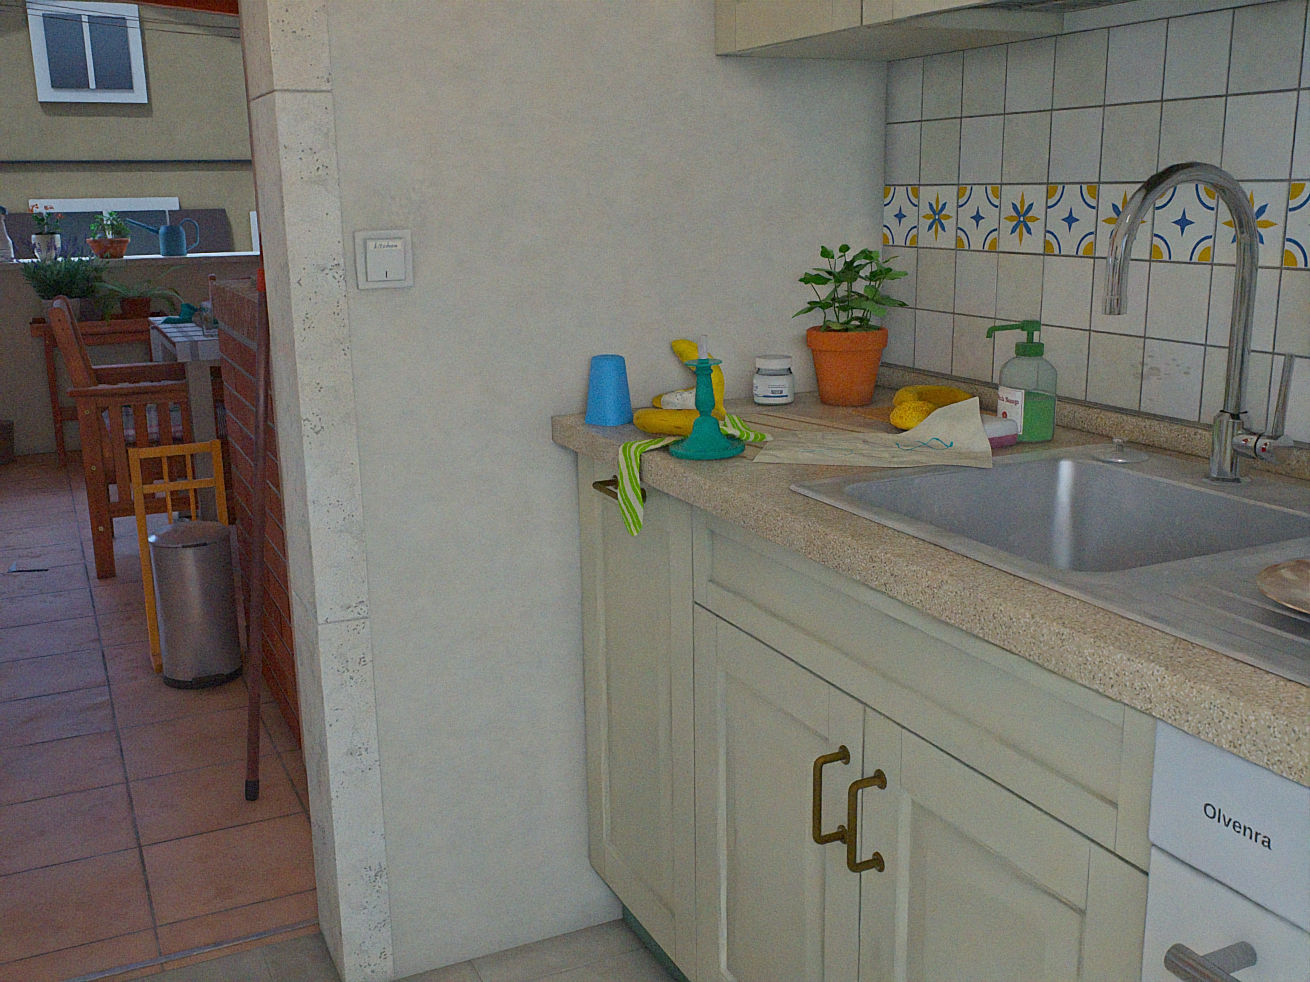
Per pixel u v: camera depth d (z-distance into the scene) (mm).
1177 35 1630
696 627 1743
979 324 2031
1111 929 1089
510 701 2110
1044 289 1892
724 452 1693
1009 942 1216
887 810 1375
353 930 2069
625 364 2076
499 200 1934
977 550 1244
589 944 2211
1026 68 1875
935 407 1862
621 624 1983
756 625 1591
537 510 2062
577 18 1929
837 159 2166
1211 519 1470
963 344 2071
